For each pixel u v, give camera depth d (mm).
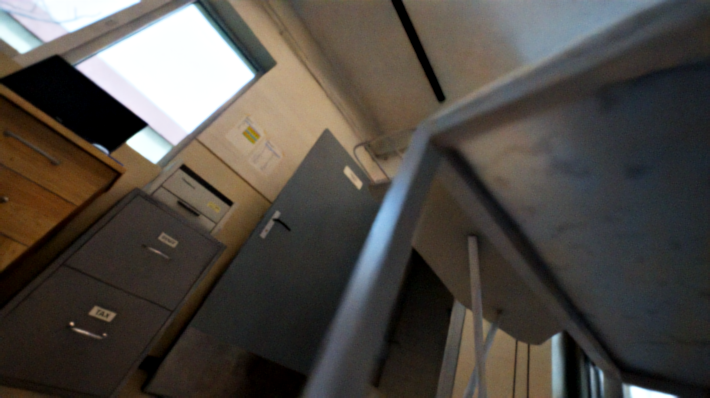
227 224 1955
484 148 304
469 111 262
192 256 1231
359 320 183
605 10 1847
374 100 3175
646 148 239
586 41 202
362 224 2429
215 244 1310
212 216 1412
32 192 858
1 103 828
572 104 234
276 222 1802
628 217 302
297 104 2541
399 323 3414
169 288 1154
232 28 2310
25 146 855
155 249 1130
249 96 2178
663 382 597
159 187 1252
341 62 2948
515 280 785
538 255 421
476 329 650
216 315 1471
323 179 2150
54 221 887
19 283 1233
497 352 1332
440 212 665
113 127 1367
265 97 2289
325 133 2223
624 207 294
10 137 835
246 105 2152
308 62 2695
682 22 154
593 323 524
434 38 2400
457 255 802
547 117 251
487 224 366
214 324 1459
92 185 962
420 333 3174
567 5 1900
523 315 958
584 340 537
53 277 913
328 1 2501
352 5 2447
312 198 2047
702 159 228
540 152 281
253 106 2197
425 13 2275
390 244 217
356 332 179
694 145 222
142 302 1082
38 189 867
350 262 2264
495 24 2147
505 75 2413
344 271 2202
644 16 177
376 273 202
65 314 925
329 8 2547
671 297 379
